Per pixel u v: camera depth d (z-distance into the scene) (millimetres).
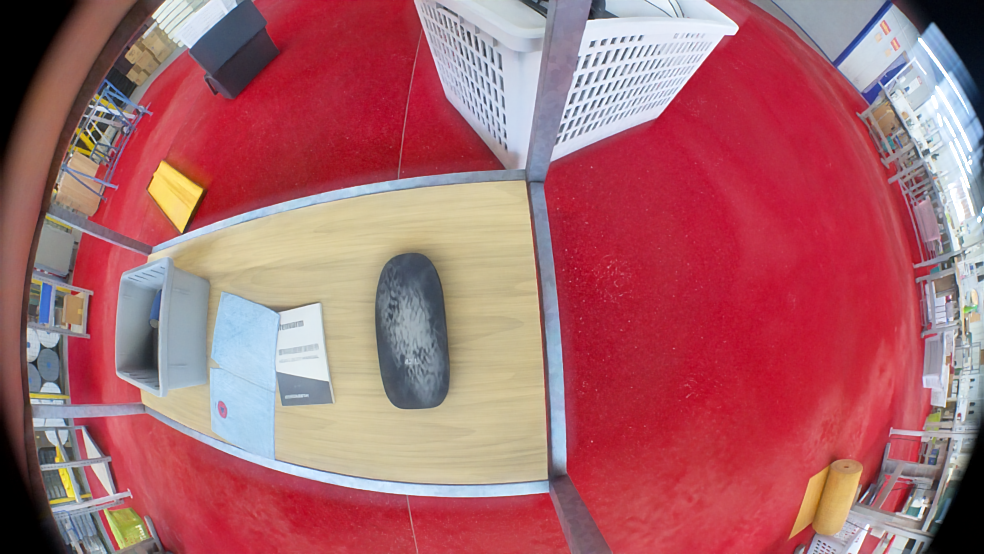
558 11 208
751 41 1110
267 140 874
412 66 916
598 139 812
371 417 486
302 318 517
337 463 465
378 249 549
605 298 722
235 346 511
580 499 373
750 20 1264
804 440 585
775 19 1496
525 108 488
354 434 479
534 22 367
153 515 484
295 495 615
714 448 623
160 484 555
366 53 958
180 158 926
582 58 398
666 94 684
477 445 475
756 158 824
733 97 903
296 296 534
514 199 564
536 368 501
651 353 690
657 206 772
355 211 568
